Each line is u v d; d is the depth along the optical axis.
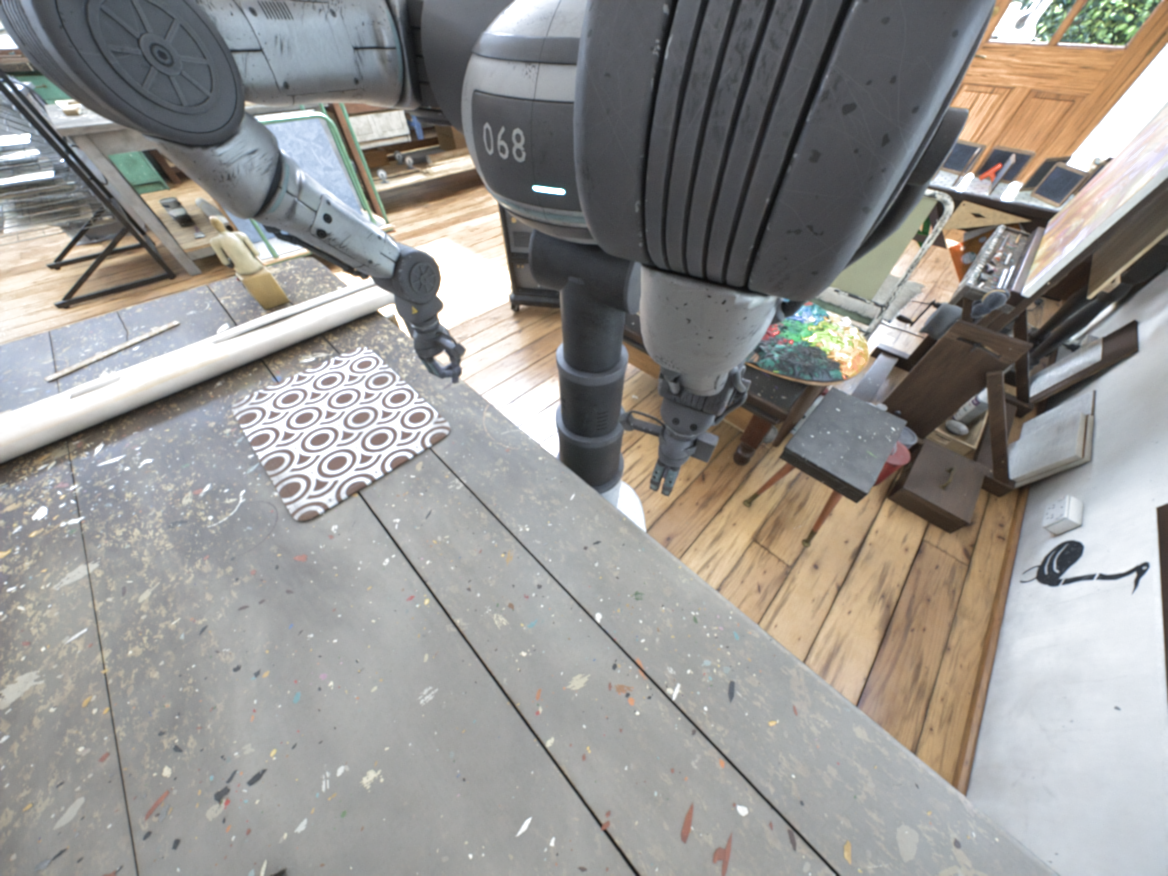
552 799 0.343
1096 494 1.144
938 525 1.354
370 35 0.293
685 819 0.335
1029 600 1.100
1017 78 2.709
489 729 0.375
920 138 0.069
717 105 0.076
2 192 2.015
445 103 0.335
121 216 2.187
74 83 0.205
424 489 0.559
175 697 0.389
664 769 0.358
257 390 0.695
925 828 0.334
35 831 0.326
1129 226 1.170
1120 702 0.739
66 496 0.544
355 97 0.311
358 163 2.828
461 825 0.332
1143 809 0.615
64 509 0.530
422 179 3.260
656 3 0.074
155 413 0.654
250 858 0.317
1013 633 1.073
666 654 0.421
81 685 0.395
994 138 2.927
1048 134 2.753
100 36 0.191
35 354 0.756
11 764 0.354
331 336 0.809
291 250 2.393
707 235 0.098
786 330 1.169
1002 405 1.284
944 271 2.702
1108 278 1.051
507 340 2.079
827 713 0.387
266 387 0.696
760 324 0.144
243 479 0.566
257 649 0.419
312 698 0.390
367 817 0.334
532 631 0.435
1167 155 0.860
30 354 0.756
